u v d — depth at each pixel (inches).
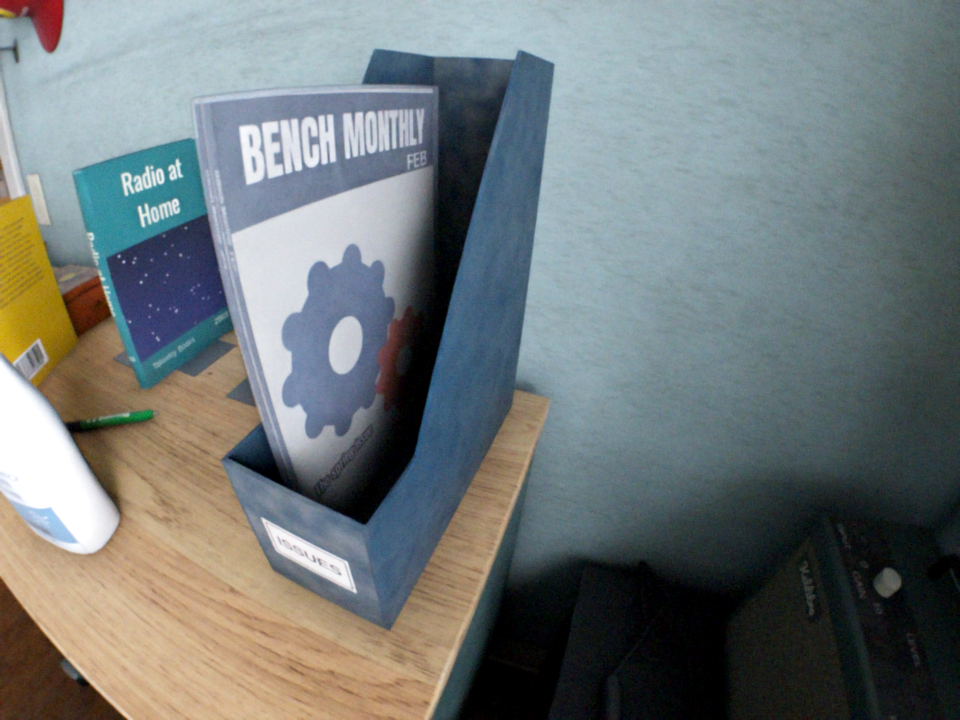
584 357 17.78
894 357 13.01
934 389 12.83
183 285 16.64
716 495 19.30
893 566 11.75
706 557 21.74
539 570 26.95
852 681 9.22
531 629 31.99
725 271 14.03
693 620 20.03
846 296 12.76
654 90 11.72
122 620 8.62
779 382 15.38
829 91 9.71
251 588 10.22
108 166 11.58
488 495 13.67
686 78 11.19
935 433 13.62
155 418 14.81
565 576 26.47
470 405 11.52
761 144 11.43
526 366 18.94
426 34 12.75
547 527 24.31
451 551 11.93
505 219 10.10
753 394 16.05
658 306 15.59
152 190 13.73
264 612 9.75
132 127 18.47
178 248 15.84
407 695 8.62
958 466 13.78
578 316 16.90
